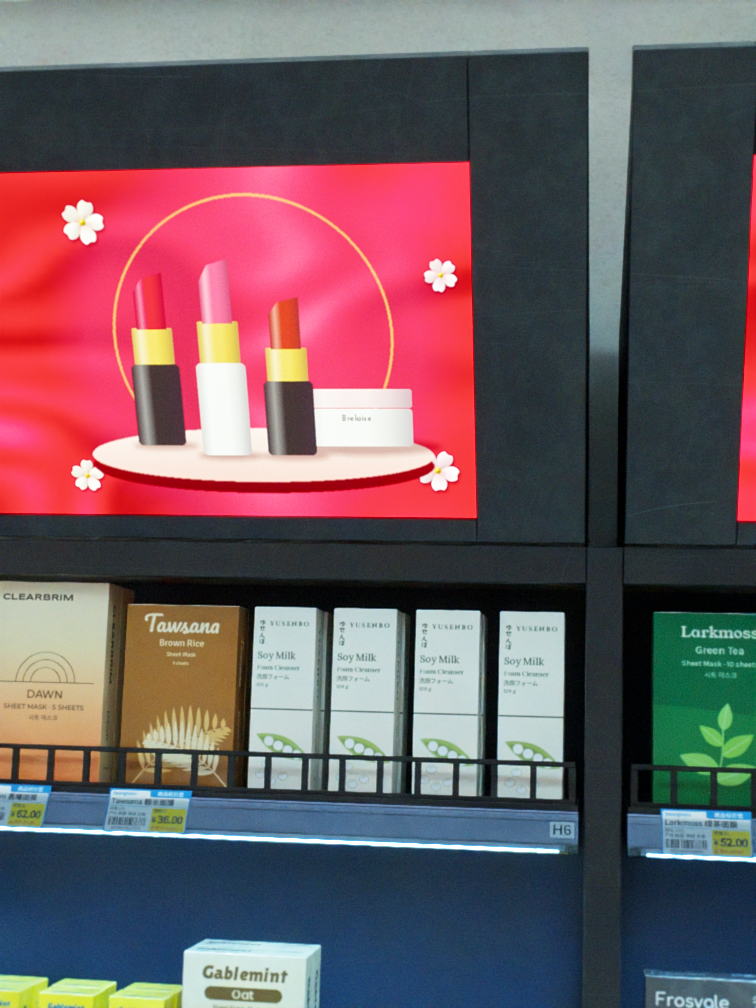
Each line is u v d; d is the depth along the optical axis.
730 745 1.208
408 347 1.184
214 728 1.268
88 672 1.289
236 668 1.274
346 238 1.159
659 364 1.156
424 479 1.222
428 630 1.256
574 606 1.608
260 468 1.239
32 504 1.279
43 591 1.306
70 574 1.278
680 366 1.154
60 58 1.813
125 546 1.274
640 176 1.107
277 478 1.240
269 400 1.216
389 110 1.115
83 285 1.203
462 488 1.221
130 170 1.164
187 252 1.181
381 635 1.260
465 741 1.238
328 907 1.597
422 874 1.589
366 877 1.596
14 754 1.269
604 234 1.686
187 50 1.791
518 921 1.568
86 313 1.211
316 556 1.249
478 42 1.741
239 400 1.220
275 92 1.122
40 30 1.823
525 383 1.176
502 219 1.133
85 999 1.249
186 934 1.614
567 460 1.194
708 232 1.115
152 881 1.628
